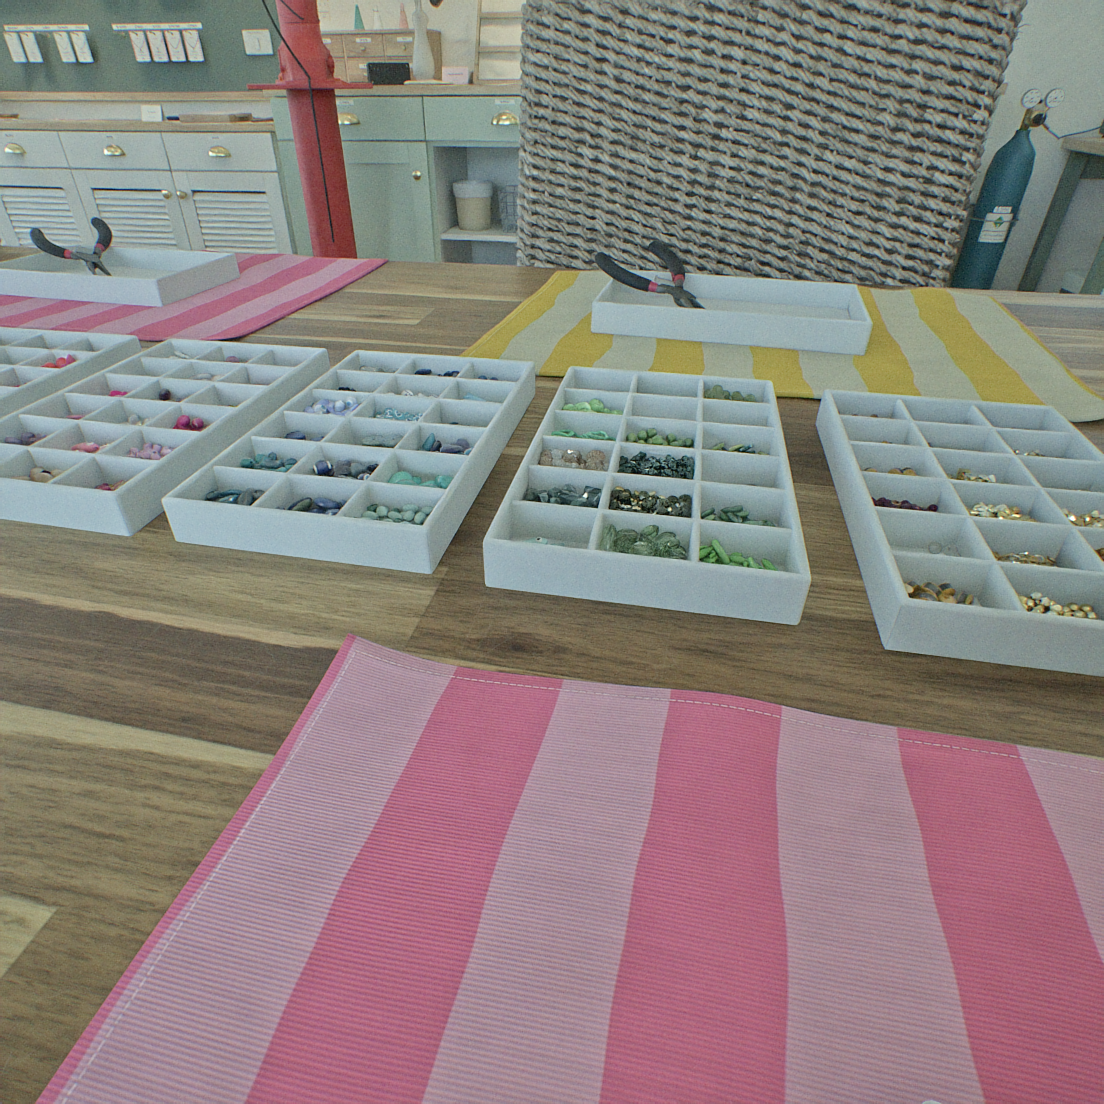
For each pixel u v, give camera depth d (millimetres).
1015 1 614
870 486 329
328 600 283
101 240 758
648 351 529
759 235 746
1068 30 2296
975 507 319
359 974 163
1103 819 194
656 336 561
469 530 326
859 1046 150
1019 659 246
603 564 270
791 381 477
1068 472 339
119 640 263
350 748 217
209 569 301
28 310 645
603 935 170
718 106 704
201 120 2795
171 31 2846
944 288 701
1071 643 238
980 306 637
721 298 643
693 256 771
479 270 768
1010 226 2482
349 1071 147
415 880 182
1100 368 505
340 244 2248
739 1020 153
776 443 354
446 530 308
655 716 224
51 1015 157
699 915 173
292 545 304
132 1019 154
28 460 355
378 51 2628
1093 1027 153
